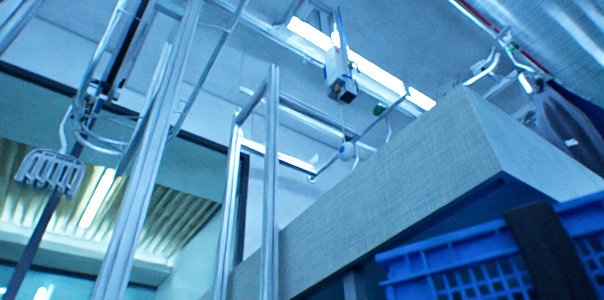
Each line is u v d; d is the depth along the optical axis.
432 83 4.631
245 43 4.064
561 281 0.407
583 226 0.448
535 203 0.467
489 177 0.689
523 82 2.083
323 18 3.900
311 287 1.023
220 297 1.370
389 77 2.243
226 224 1.548
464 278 1.150
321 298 1.204
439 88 2.835
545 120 1.948
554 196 0.764
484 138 0.728
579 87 2.543
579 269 0.405
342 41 1.958
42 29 3.657
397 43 4.176
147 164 1.122
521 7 2.070
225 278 1.412
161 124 1.236
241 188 4.006
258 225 3.846
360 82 2.531
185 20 1.645
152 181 1.100
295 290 1.069
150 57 3.599
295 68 4.346
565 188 0.845
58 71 3.500
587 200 0.450
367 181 0.976
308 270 1.051
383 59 4.324
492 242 0.487
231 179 1.698
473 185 0.711
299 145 4.982
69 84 3.491
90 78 1.334
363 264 0.960
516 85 4.564
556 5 2.074
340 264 0.947
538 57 2.341
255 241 3.714
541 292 0.408
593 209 0.453
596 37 2.245
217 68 4.283
